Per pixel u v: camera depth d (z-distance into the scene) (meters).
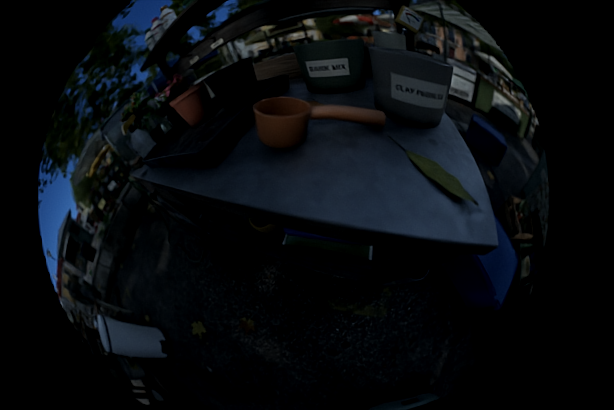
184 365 0.535
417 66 0.101
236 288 0.924
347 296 0.744
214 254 1.121
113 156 0.735
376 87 0.186
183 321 0.808
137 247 1.474
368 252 0.618
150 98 0.423
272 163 0.200
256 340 0.687
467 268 0.411
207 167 0.247
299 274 0.894
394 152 0.159
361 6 0.170
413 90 0.133
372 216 0.126
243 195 0.181
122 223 1.443
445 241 0.092
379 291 0.703
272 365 0.566
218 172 0.226
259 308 0.816
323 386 0.419
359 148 0.177
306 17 2.636
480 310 0.235
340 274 0.645
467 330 0.261
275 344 0.657
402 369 0.341
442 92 0.112
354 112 0.174
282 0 0.206
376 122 0.178
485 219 0.077
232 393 0.403
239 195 0.183
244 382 0.482
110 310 0.858
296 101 0.199
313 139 0.208
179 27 0.227
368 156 0.166
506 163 0.616
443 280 0.574
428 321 0.475
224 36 0.349
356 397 0.301
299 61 0.270
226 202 0.189
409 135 0.169
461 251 0.091
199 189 0.217
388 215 0.122
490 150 0.723
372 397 0.245
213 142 0.210
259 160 0.212
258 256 1.029
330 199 0.148
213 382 0.460
